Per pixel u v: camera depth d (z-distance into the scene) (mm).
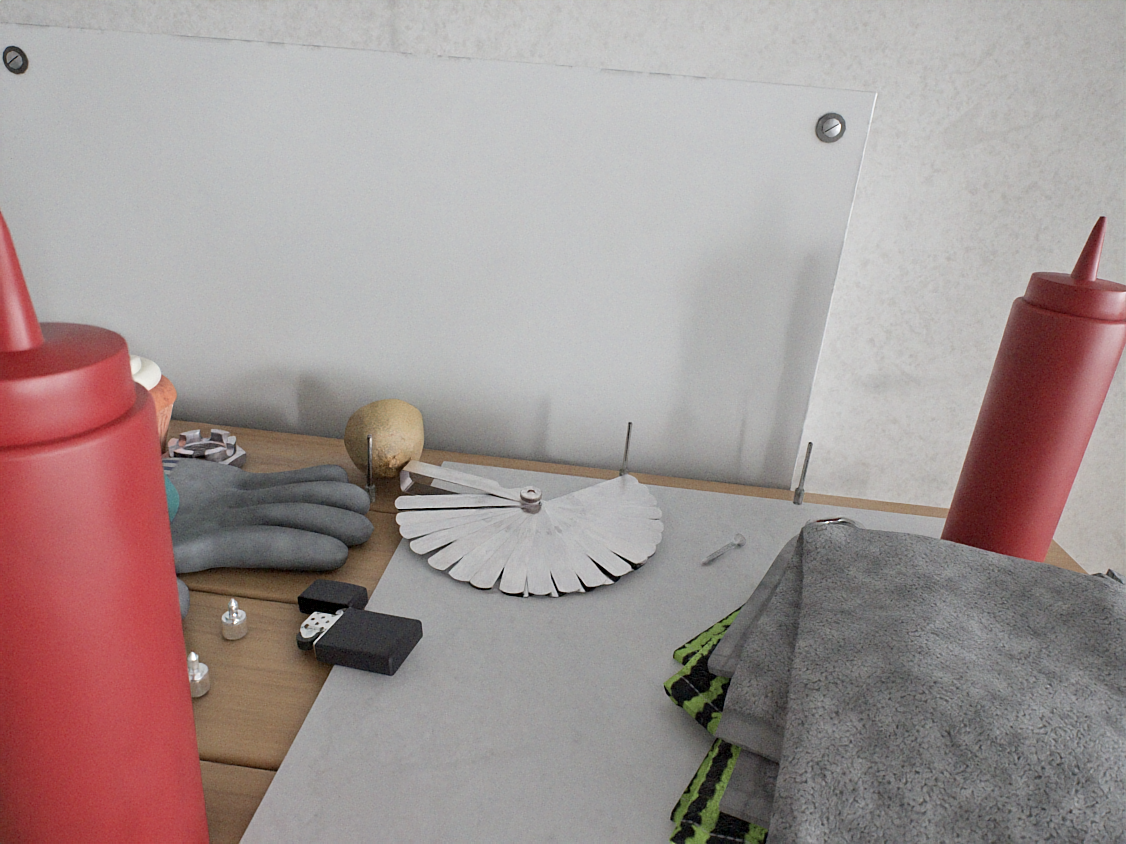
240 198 527
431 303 541
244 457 513
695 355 536
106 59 503
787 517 501
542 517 449
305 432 587
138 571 189
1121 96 528
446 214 518
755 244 505
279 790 272
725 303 521
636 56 549
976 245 572
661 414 554
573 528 442
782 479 563
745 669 300
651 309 528
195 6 565
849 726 258
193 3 564
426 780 282
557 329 539
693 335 531
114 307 566
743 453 559
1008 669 273
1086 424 396
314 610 374
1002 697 259
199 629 355
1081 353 380
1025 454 405
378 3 553
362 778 280
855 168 483
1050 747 242
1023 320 397
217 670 331
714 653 329
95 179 532
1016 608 308
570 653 356
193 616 363
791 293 514
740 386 541
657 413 554
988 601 312
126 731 197
